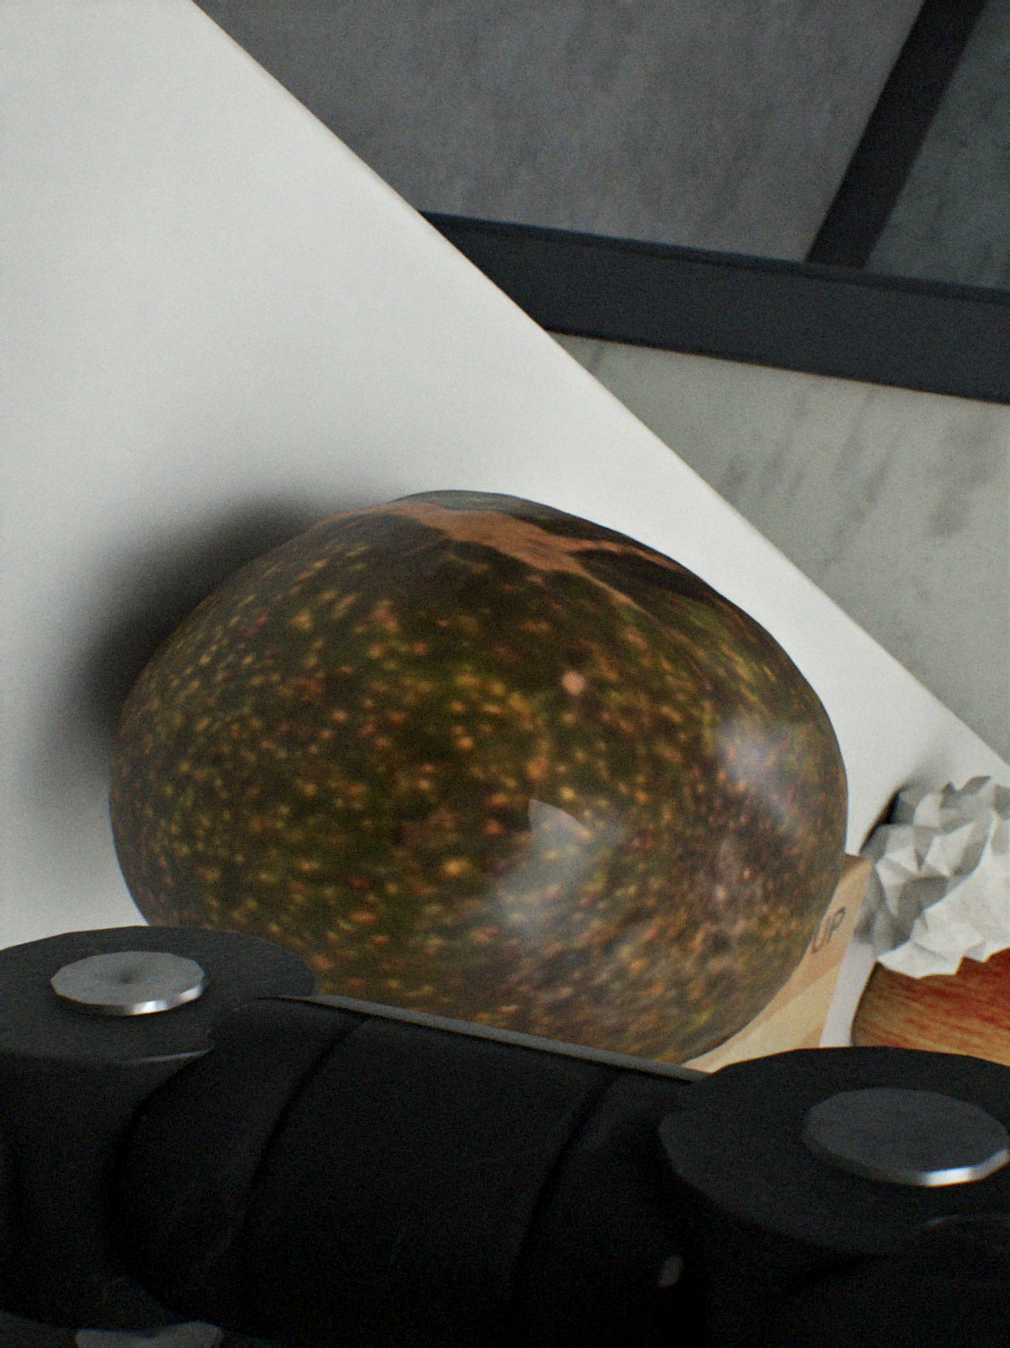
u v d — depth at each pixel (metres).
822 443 0.890
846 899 0.485
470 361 0.266
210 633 0.194
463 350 0.263
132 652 0.223
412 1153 0.075
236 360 0.221
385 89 1.509
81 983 0.086
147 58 0.192
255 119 0.209
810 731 0.192
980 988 0.580
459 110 1.607
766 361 0.900
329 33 1.426
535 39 1.671
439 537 0.194
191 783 0.180
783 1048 0.481
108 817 0.229
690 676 0.181
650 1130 0.074
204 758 0.180
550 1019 0.177
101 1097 0.080
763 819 0.182
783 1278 0.066
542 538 0.199
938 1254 0.064
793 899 0.187
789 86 2.155
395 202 0.238
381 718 0.172
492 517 0.202
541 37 1.678
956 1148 0.071
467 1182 0.074
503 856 0.168
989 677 0.832
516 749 0.170
